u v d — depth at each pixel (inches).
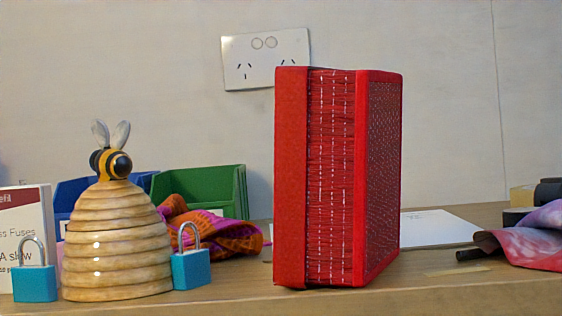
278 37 49.95
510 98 49.40
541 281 27.41
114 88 51.13
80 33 51.18
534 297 27.45
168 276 30.50
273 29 50.31
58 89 51.38
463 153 49.70
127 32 50.97
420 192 49.95
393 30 49.79
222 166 49.69
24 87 51.54
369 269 28.98
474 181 49.70
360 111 27.74
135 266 29.66
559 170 49.31
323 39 50.11
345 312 27.92
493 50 49.40
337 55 50.08
